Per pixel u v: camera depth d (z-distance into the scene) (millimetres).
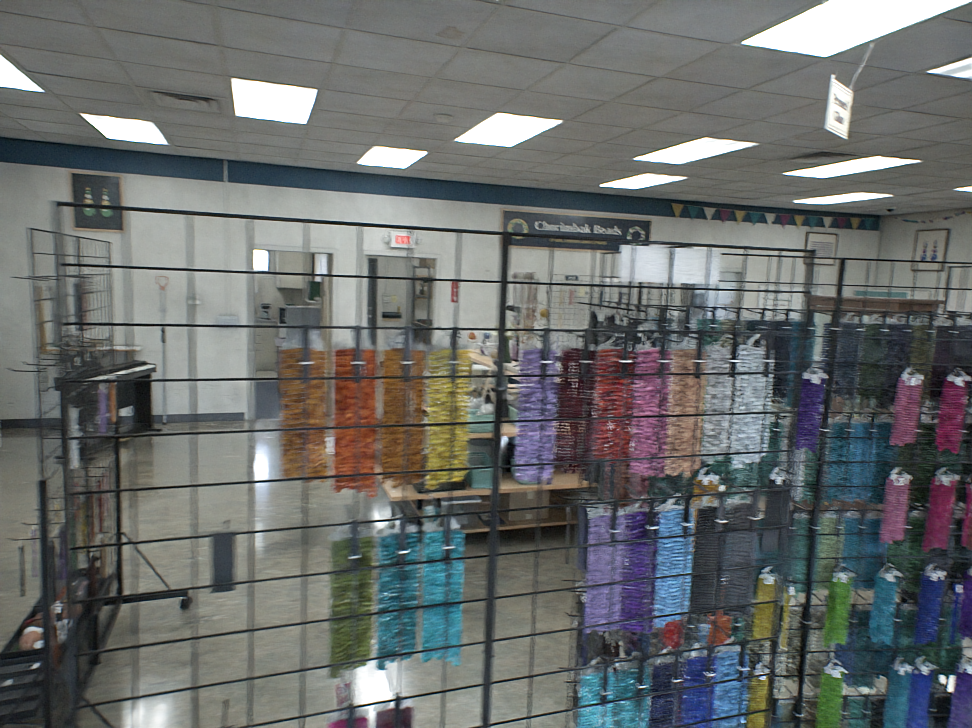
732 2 2933
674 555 1279
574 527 5066
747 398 1286
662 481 2002
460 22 3257
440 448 1094
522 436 1136
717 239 10024
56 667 2358
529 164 7168
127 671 3113
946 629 2238
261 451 6834
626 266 1142
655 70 3876
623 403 1166
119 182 7429
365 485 1069
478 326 8996
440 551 1127
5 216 7160
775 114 4781
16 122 6236
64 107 5523
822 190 8393
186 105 5192
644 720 1301
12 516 4922
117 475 3462
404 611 1117
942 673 2241
